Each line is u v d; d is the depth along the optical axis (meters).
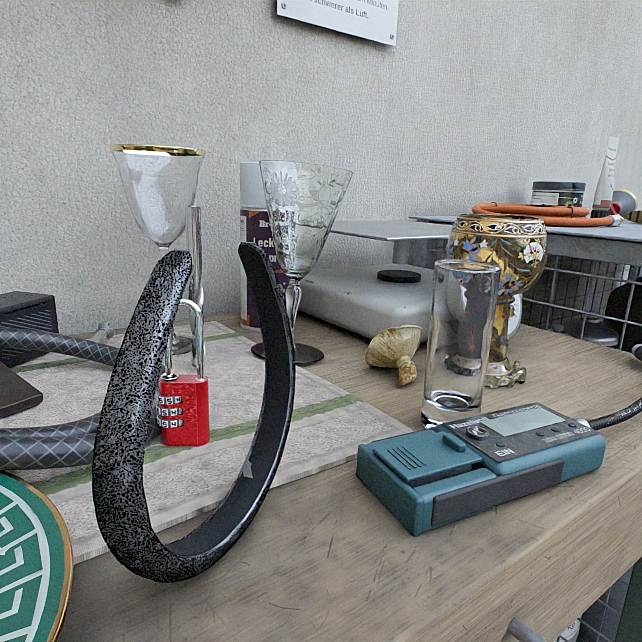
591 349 0.577
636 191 1.399
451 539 0.254
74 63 0.528
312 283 0.636
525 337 0.615
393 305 0.523
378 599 0.216
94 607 0.206
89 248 0.581
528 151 1.049
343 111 0.746
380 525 0.263
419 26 0.794
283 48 0.665
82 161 0.555
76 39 0.524
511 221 0.413
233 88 0.637
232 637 0.195
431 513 0.255
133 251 0.612
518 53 0.954
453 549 0.247
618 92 1.211
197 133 0.624
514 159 1.027
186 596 0.213
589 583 0.370
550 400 0.430
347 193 0.788
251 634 0.197
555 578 0.326
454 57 0.856
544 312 1.252
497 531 0.262
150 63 0.572
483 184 0.986
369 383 0.453
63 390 0.404
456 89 0.878
